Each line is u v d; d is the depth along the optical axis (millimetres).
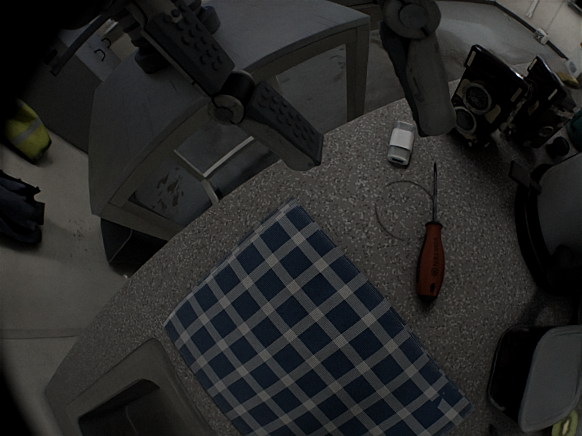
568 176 141
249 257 225
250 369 207
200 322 216
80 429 195
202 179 1038
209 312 218
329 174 243
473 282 213
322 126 1283
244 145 1058
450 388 185
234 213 243
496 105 158
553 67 274
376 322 207
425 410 183
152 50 238
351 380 200
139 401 368
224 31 283
